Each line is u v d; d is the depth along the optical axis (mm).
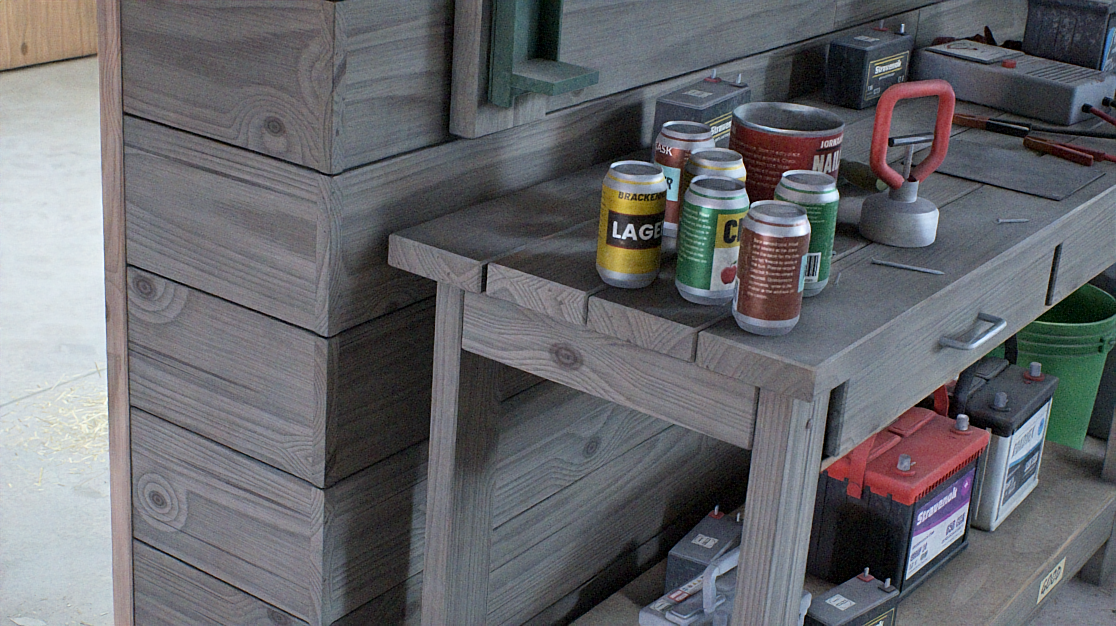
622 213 1716
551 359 1823
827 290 1788
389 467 2001
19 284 3949
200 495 2044
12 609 2662
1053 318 3415
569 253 1841
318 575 1952
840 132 1959
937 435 2550
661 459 2575
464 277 1812
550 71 1893
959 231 2012
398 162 1864
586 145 2167
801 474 1726
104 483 3070
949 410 2676
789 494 1714
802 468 1724
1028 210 2113
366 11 1757
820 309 1733
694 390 1723
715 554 2378
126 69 1924
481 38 1863
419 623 2146
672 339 1677
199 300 1952
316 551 1944
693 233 1695
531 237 1884
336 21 1721
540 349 1828
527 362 1844
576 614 2483
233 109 1839
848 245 1936
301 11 1743
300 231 1826
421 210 1921
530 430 2239
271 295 1879
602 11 2118
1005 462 2664
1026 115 2568
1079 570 3022
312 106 1769
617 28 2157
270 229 1853
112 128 1957
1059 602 2911
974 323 2009
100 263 4114
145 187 1957
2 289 3912
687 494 2681
